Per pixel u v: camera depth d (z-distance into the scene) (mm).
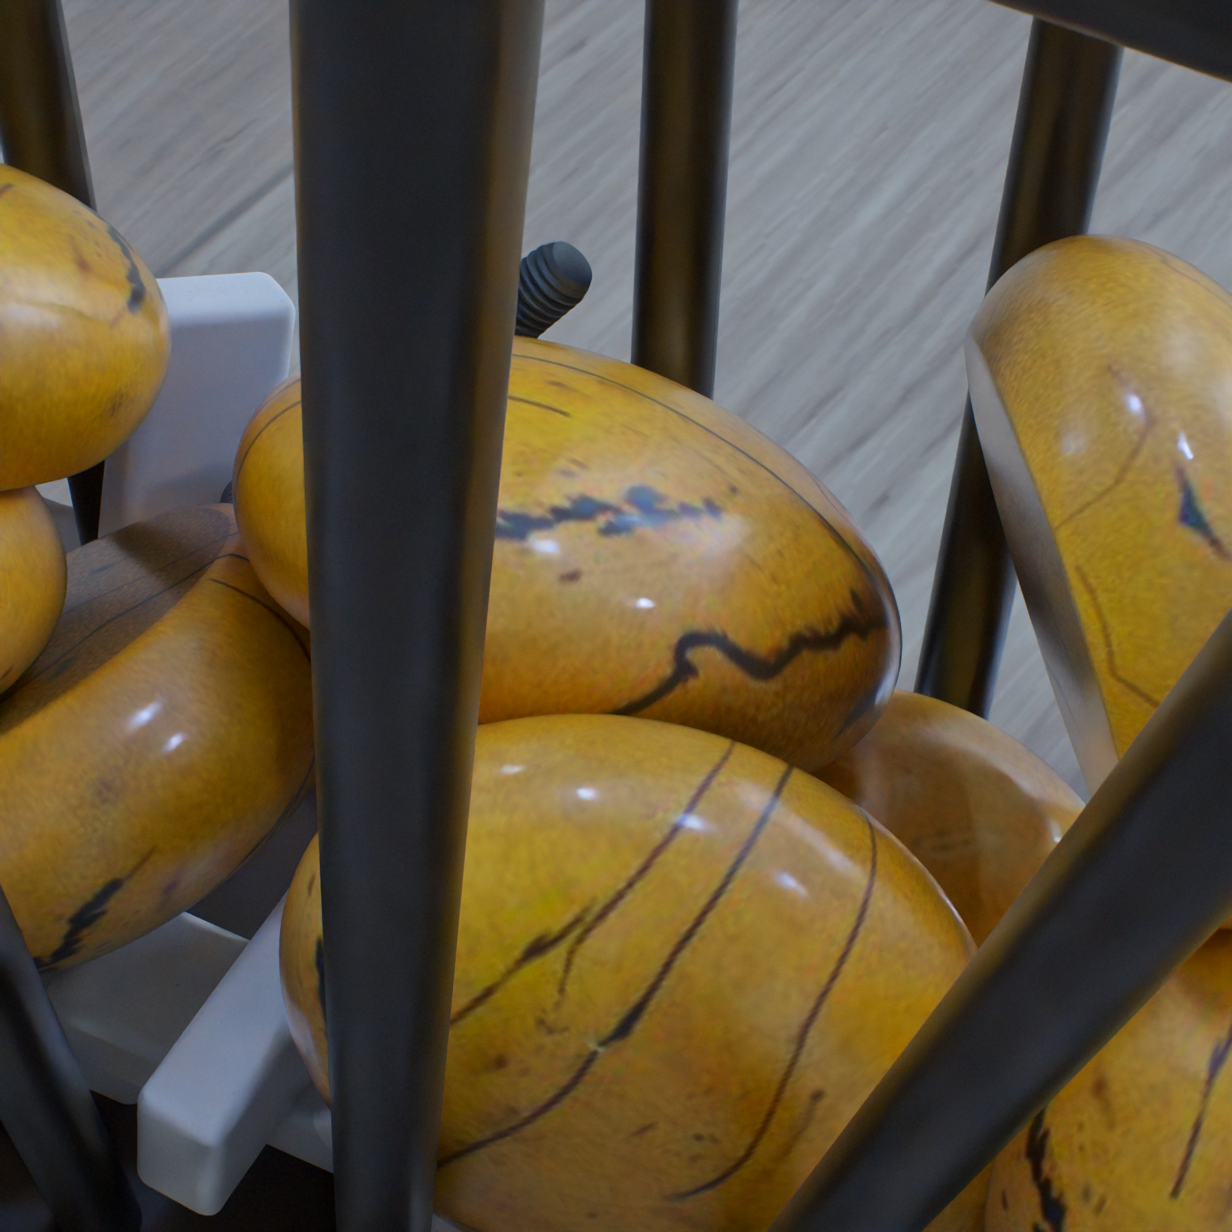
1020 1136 428
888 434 609
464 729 257
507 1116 392
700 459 413
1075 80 422
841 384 615
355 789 263
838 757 429
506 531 396
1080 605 385
